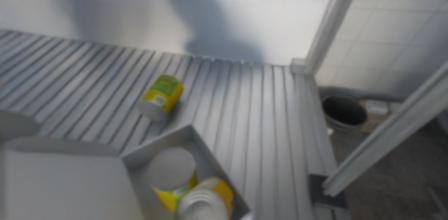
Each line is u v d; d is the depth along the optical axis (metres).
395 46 1.414
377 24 1.328
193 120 0.546
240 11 0.601
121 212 0.310
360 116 1.540
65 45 0.733
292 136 0.517
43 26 0.741
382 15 1.289
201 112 0.558
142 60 0.700
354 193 1.352
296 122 0.547
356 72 1.588
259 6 0.584
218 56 0.721
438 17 1.268
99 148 0.359
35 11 0.704
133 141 0.491
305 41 0.641
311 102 0.599
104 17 0.679
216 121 0.539
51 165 0.293
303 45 0.651
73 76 0.637
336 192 0.400
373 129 1.640
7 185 0.244
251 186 0.430
